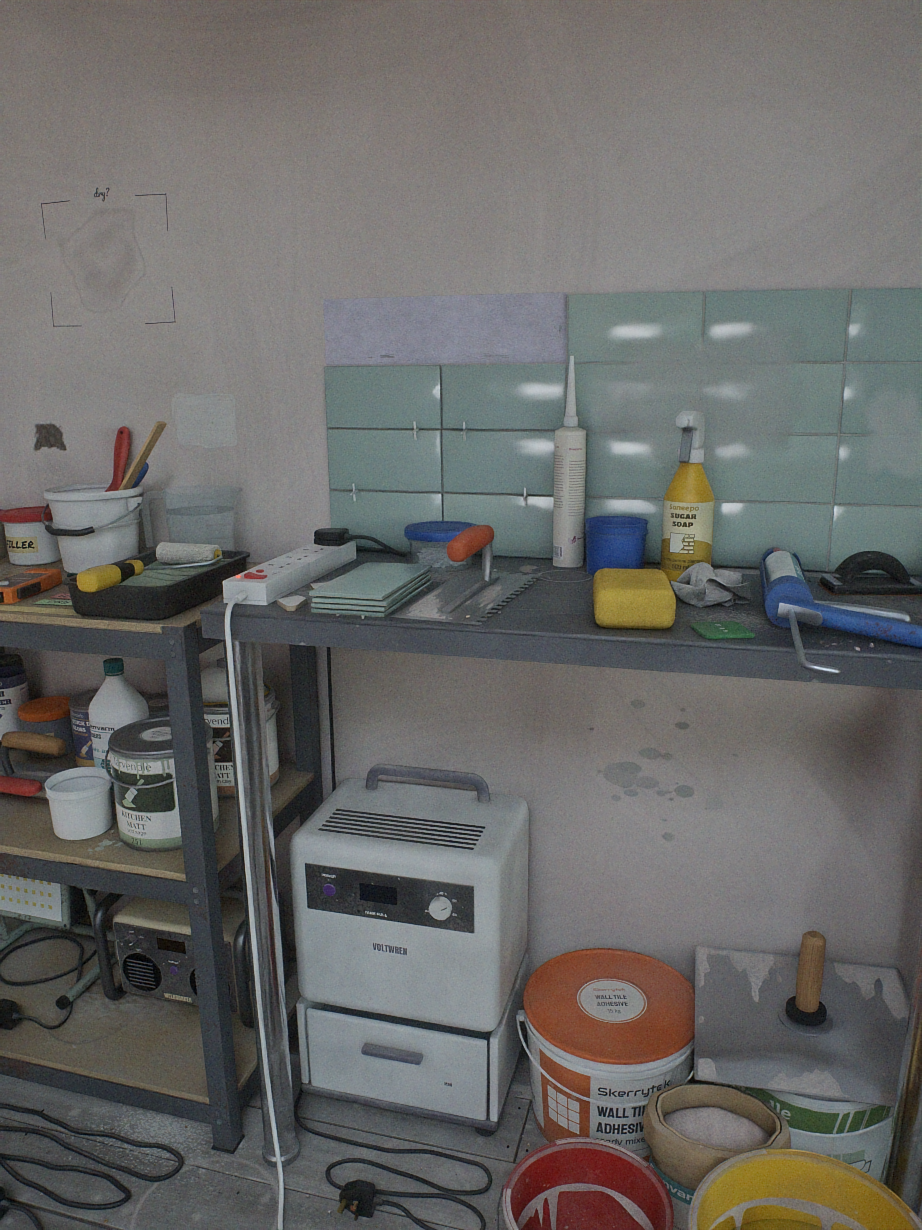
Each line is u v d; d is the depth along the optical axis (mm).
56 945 1890
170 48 1509
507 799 1576
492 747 1667
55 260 1657
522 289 1459
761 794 1559
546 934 1733
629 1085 1400
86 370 1695
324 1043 1541
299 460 1629
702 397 1420
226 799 1628
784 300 1357
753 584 1361
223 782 1626
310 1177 1460
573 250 1425
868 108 1276
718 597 1227
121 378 1680
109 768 1598
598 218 1404
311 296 1551
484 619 1179
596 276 1426
